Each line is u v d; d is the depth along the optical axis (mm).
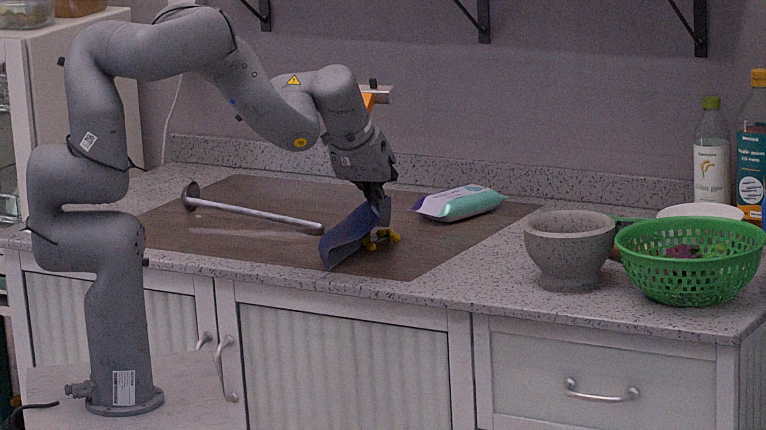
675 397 2987
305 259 3363
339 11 3806
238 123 4011
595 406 3067
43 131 3818
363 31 3790
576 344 3055
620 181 3564
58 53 3832
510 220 3525
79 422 2949
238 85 3021
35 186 2893
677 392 2982
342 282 3227
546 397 3111
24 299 3658
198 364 3176
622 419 3048
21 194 3839
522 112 3655
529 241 3101
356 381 3306
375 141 3203
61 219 2927
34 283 3643
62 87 3854
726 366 2919
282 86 3121
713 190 3382
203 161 4061
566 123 3613
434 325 3179
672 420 3001
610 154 3582
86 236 2905
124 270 2914
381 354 3259
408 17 3728
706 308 2991
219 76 3004
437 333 3187
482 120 3706
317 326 3313
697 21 3410
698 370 2953
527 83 3633
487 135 3709
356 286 3204
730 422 2941
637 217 3362
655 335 2935
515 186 3684
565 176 3622
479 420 3184
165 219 3663
